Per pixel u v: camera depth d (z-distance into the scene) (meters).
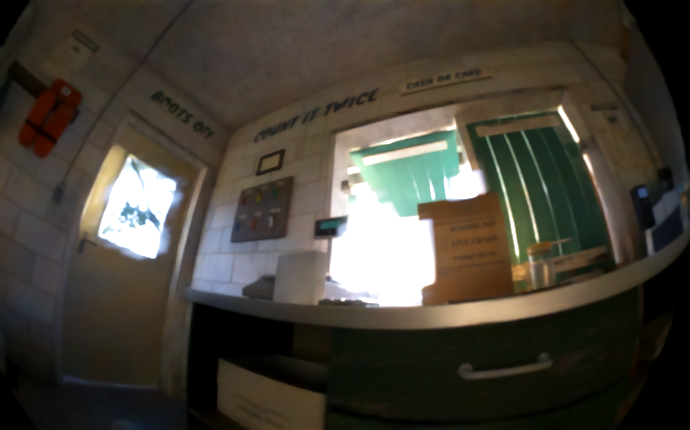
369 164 1.632
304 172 1.466
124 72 1.200
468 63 1.168
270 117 1.992
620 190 0.476
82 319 0.891
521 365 0.217
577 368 0.154
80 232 1.017
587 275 0.424
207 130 1.997
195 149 1.866
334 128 1.497
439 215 0.744
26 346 0.349
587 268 0.605
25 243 0.551
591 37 0.591
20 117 0.460
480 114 1.136
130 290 1.297
